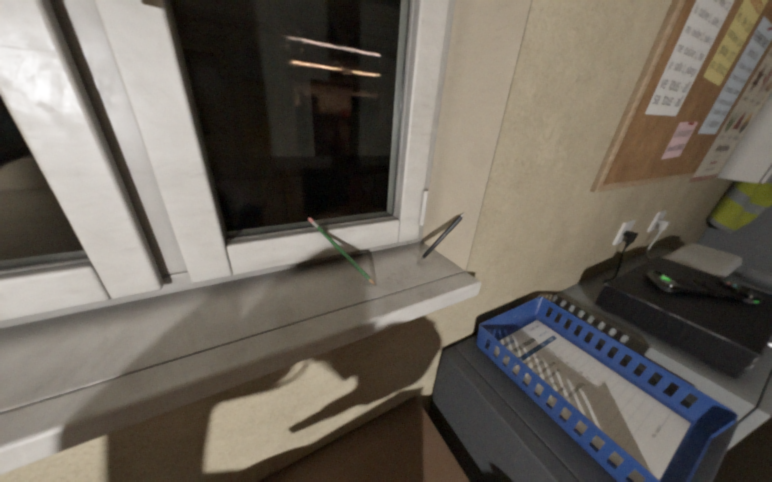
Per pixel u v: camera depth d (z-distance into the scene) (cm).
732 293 67.0
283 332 33.8
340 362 43.9
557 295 80.3
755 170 112.1
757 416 49.7
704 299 66.9
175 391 26.4
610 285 70.8
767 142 108.5
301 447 48.8
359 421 55.3
